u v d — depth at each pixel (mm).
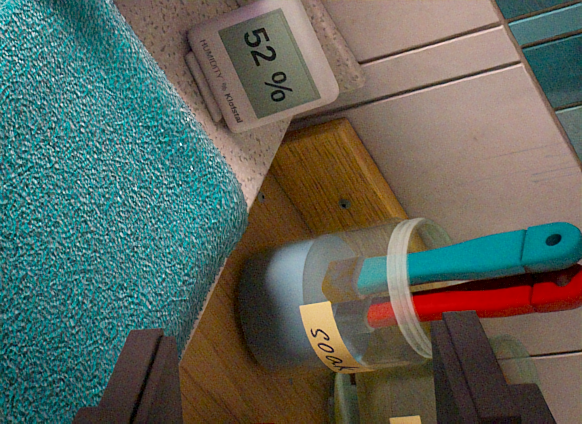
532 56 674
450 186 754
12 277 473
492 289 647
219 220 592
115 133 552
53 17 534
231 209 600
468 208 760
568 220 737
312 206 786
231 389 681
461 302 652
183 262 564
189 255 568
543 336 805
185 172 584
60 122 523
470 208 759
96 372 497
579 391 824
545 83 682
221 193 596
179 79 641
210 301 688
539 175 724
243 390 690
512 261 628
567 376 819
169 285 551
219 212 593
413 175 760
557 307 620
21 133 500
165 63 635
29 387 464
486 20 671
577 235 617
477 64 691
